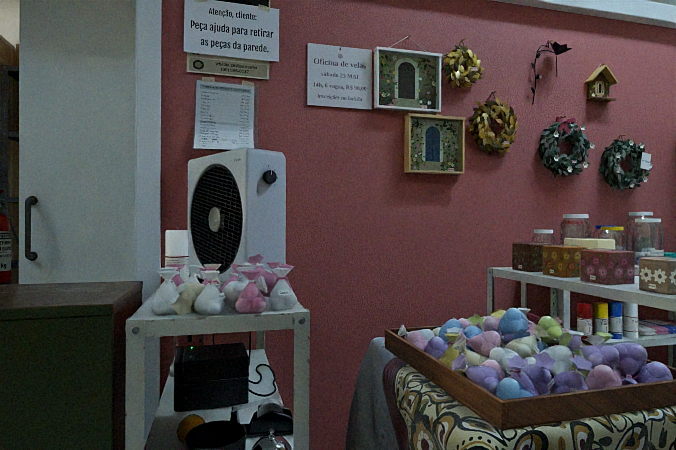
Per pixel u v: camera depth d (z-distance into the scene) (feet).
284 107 5.607
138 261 5.126
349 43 5.825
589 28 6.820
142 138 5.132
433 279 6.152
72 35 5.430
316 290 5.723
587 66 6.813
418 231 6.091
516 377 2.573
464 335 3.174
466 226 6.282
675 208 7.279
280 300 2.801
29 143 5.315
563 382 2.682
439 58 6.038
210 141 5.267
